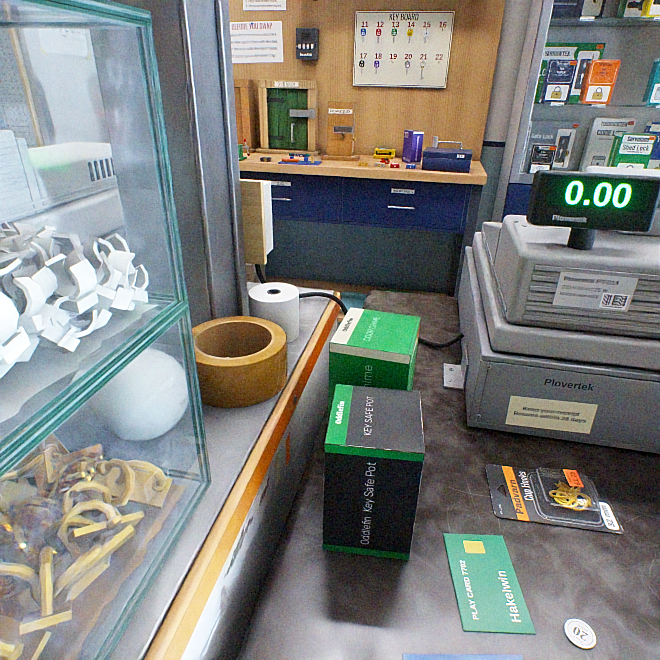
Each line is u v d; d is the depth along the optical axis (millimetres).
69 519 283
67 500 291
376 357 423
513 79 2190
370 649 337
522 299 484
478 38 2081
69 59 2130
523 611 362
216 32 453
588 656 336
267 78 2332
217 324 503
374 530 388
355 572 389
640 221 443
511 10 2076
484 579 385
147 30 400
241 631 416
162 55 406
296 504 453
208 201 464
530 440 540
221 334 510
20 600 260
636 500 465
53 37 2028
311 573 388
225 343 517
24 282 199
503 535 425
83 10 2178
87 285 221
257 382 448
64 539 278
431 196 2027
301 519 435
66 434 414
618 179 435
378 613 360
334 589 376
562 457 517
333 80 2275
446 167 1974
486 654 335
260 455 400
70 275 227
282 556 402
